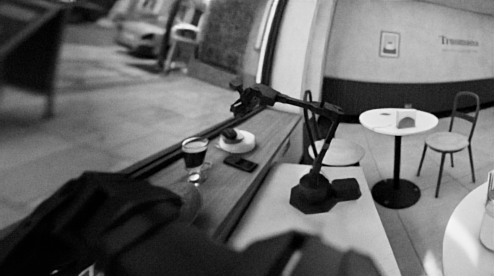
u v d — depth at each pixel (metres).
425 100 3.156
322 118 2.178
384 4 3.635
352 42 3.059
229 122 0.455
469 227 0.150
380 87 2.927
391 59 3.244
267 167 0.343
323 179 0.374
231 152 0.292
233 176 0.203
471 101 3.550
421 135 2.007
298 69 1.181
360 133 1.897
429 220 0.488
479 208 0.202
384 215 0.519
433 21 3.981
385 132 0.782
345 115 2.461
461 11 4.465
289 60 1.173
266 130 0.595
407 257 0.251
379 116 1.054
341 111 0.544
